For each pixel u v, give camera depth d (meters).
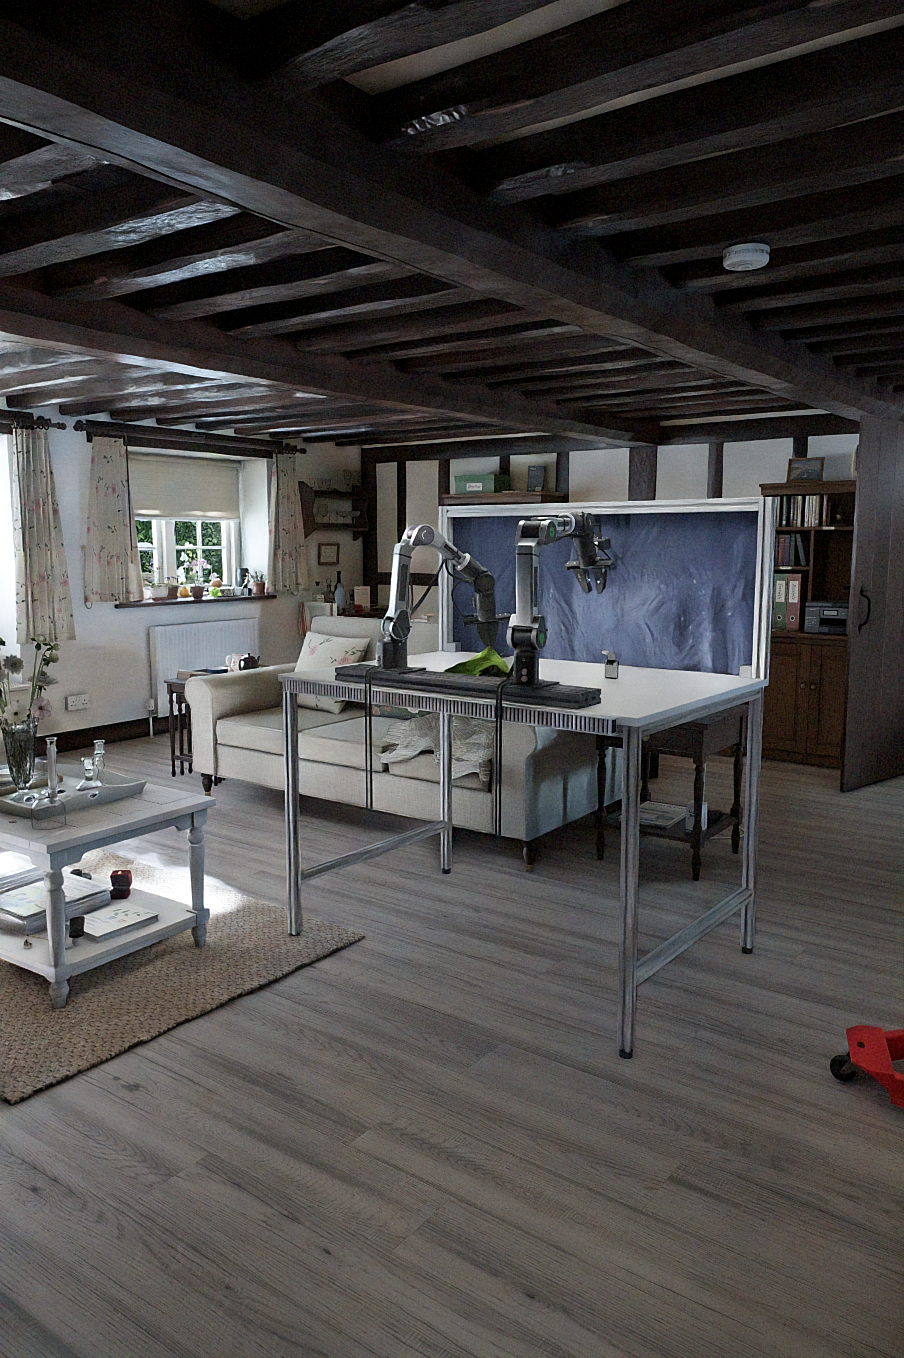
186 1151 2.177
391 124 1.862
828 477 6.035
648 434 6.510
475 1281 1.800
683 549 3.233
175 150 1.618
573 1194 2.032
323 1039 2.649
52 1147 2.198
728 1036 2.668
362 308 3.266
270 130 1.693
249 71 1.638
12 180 2.110
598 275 2.616
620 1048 2.555
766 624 3.043
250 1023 2.737
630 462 6.782
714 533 3.160
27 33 1.348
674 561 3.252
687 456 6.544
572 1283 1.796
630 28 1.576
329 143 1.805
